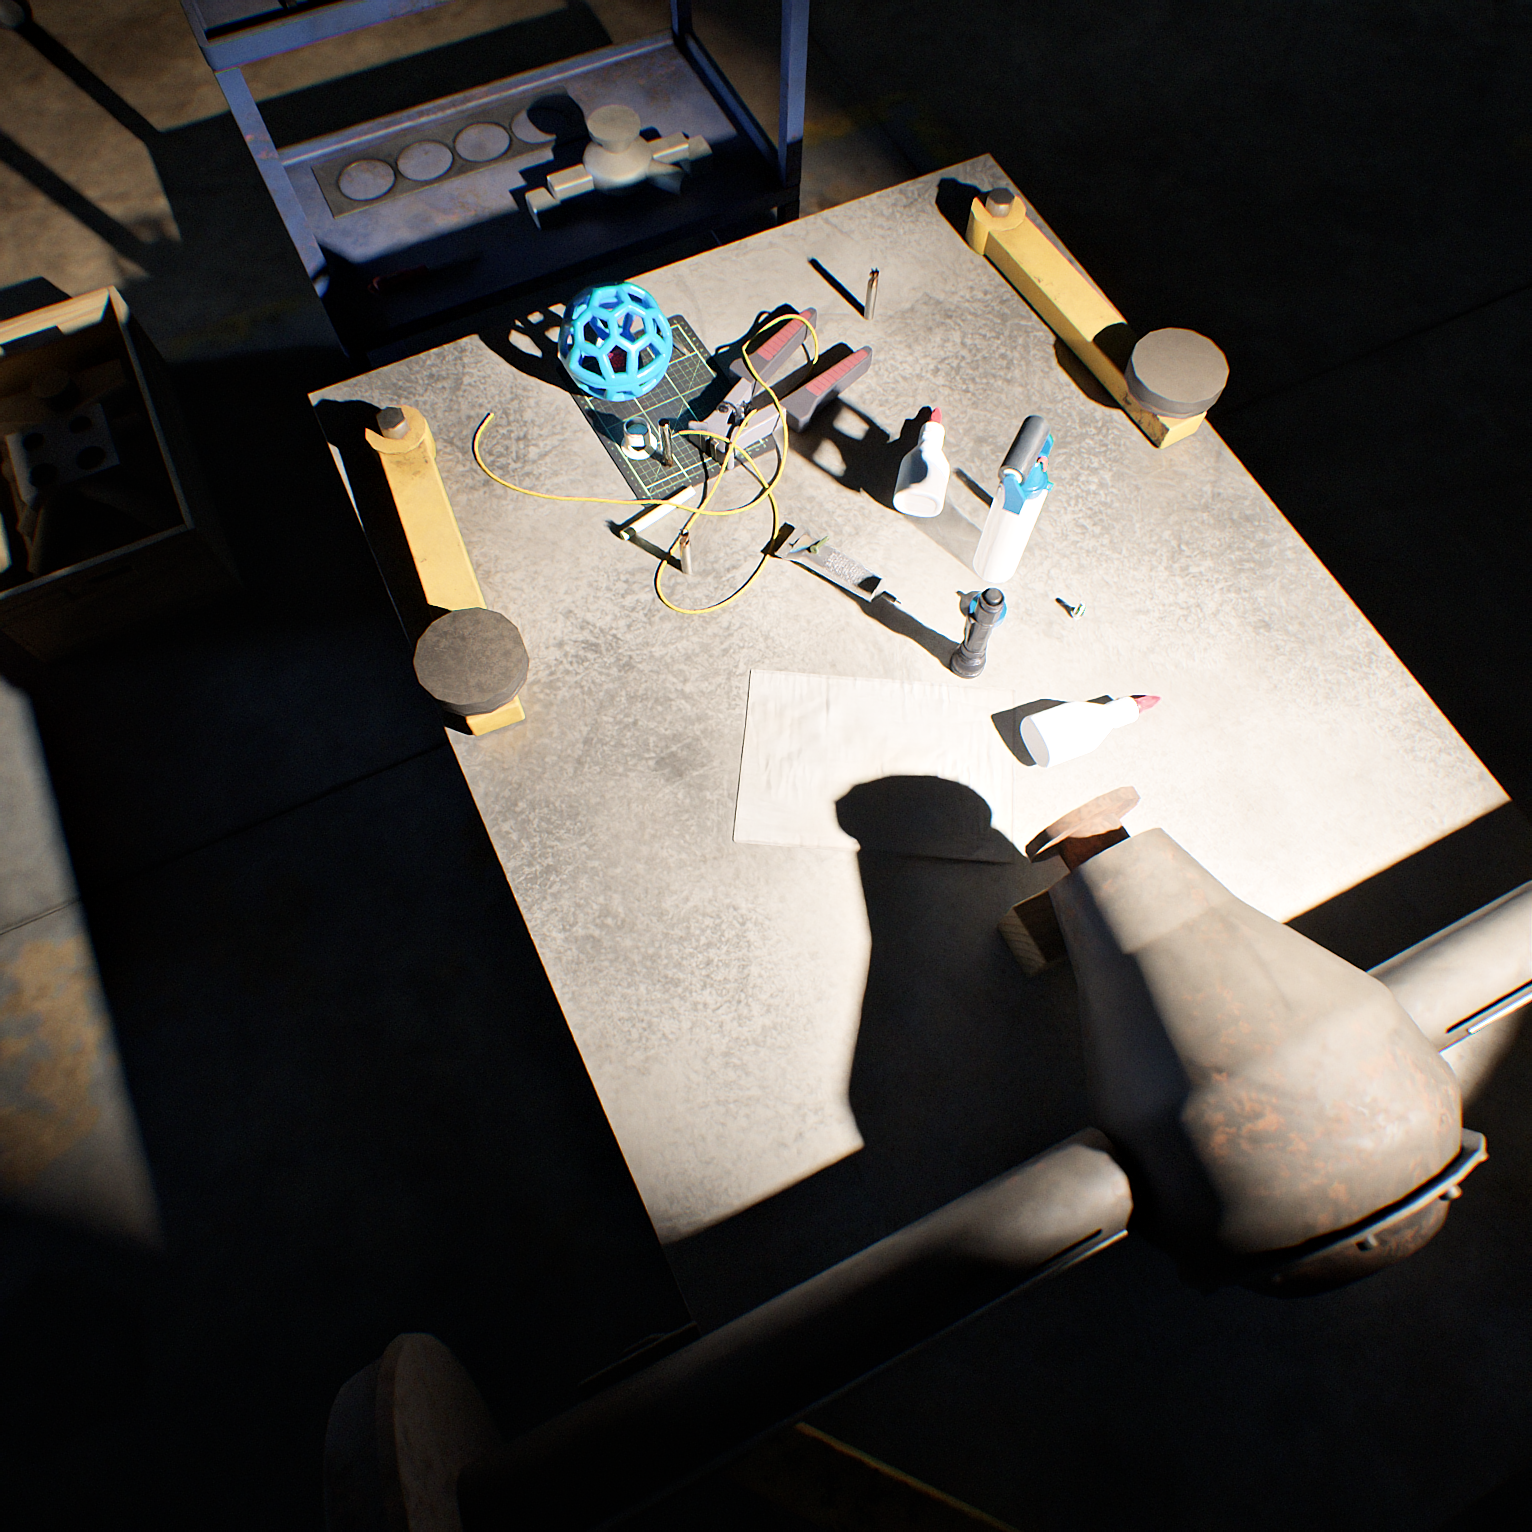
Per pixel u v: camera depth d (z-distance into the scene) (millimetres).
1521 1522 1427
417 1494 666
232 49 1341
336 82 2510
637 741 1131
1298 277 2292
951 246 1408
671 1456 730
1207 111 2491
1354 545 2028
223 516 2036
